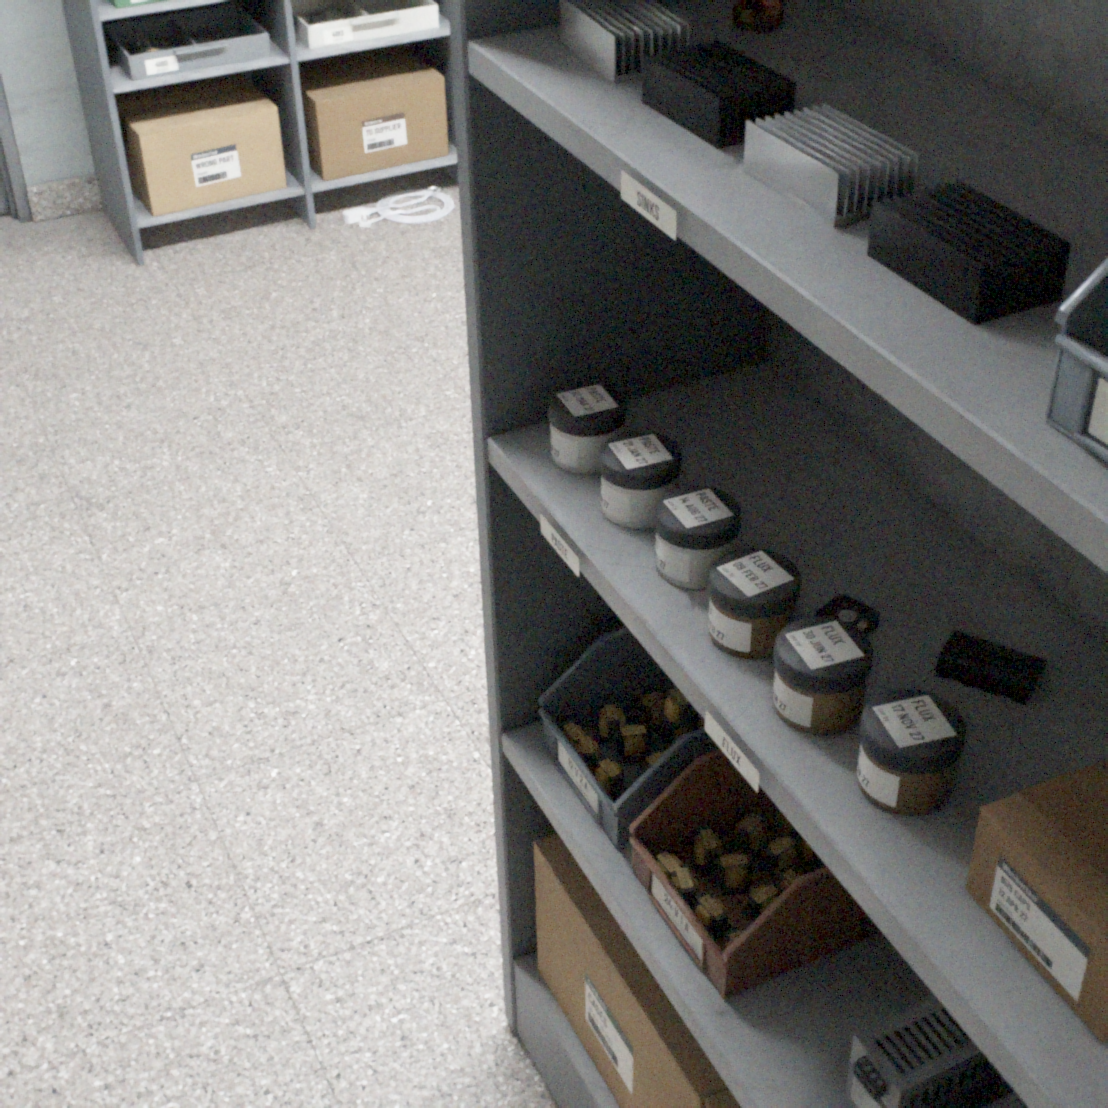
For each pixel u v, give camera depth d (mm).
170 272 3759
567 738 1638
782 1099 1353
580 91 1186
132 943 2162
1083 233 983
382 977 2110
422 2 3878
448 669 2604
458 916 2191
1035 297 907
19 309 3623
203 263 3794
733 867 1515
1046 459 784
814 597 1299
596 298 1472
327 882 2243
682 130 1124
